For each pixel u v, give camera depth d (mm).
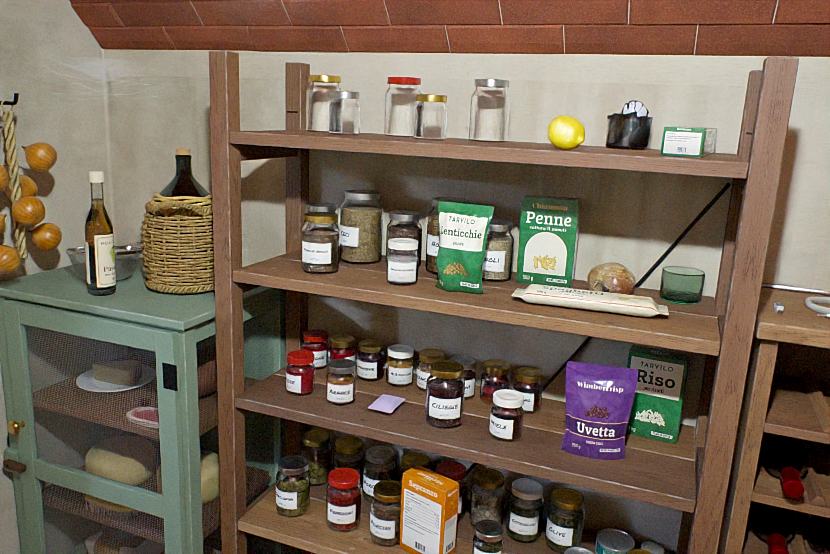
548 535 1577
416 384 1678
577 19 1383
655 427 1434
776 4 1239
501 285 1460
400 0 1476
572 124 1199
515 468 1333
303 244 1487
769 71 1035
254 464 1993
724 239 1394
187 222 1595
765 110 1048
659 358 1403
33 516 1758
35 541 1776
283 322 1847
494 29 1463
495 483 1610
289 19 1622
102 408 1700
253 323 1748
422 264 1628
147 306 1541
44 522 1772
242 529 1635
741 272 1107
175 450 1522
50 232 1639
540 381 1530
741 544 1235
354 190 1626
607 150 1278
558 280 1460
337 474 1618
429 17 1490
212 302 1594
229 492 1621
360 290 1382
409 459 1705
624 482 1266
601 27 1384
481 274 1369
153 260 1616
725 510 1316
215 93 1410
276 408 1523
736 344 1132
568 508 1537
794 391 1328
